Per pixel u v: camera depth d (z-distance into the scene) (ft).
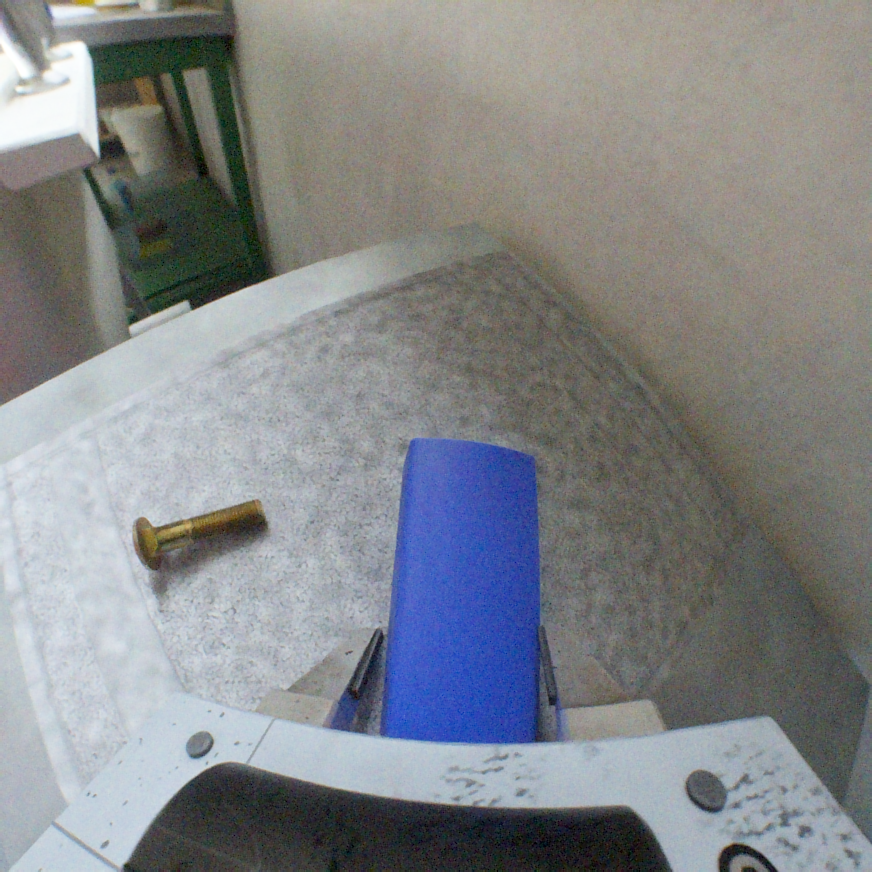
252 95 1.918
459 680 0.302
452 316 0.692
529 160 0.770
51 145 0.495
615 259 0.739
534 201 0.833
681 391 0.753
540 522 0.518
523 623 0.347
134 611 0.358
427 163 1.062
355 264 0.746
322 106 1.347
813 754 0.383
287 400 0.545
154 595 0.374
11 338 0.761
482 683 0.303
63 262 0.818
